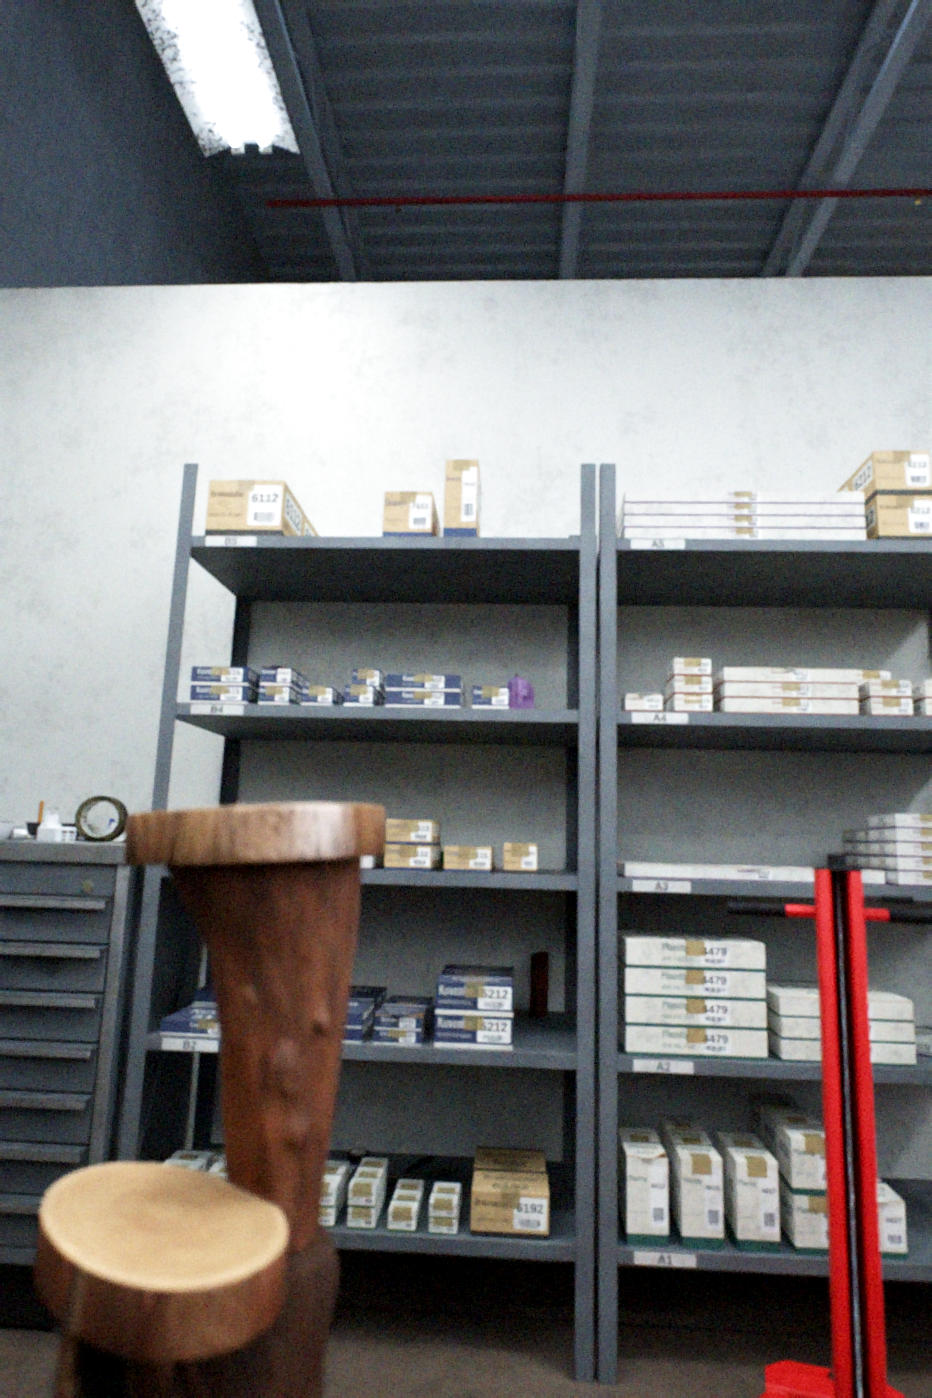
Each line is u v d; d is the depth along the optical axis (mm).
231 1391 687
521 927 2171
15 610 2408
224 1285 637
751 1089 2070
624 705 1835
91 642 2377
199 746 2306
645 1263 1608
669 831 2192
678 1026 1694
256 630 2355
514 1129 2086
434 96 4756
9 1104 1688
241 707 1849
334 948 814
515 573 2046
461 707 1888
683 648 2275
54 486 2470
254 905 783
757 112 4796
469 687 2290
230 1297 638
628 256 6009
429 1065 2124
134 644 2369
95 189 3720
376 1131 2104
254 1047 789
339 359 2489
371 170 5300
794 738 1945
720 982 1704
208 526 1946
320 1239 814
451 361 2466
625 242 5870
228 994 805
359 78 4616
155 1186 806
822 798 2184
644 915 2158
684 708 1807
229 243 5412
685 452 2374
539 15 4269
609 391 2420
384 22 4329
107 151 3818
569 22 4301
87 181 3650
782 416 2376
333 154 5078
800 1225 1617
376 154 5174
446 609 2333
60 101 3425
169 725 1849
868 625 2256
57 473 2477
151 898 1784
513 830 2216
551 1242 1633
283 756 2287
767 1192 1631
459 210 5569
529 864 1768
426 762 2261
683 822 2194
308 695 1861
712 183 5278
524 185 5343
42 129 3303
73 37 3511
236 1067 801
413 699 1846
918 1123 2034
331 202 4871
